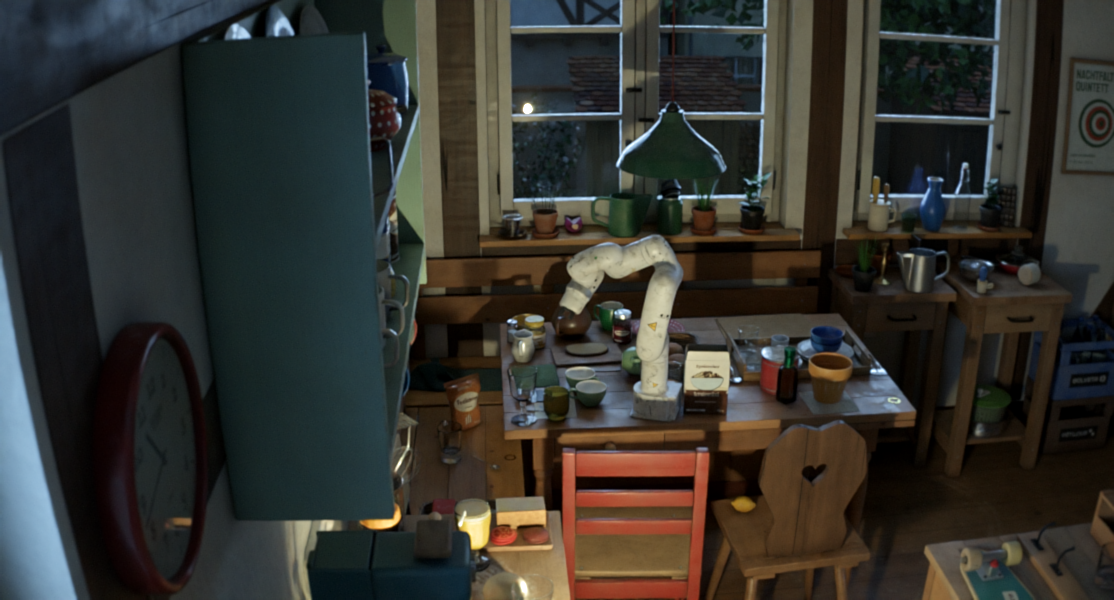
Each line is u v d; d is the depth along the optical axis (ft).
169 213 3.767
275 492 4.531
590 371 11.390
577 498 9.503
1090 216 14.422
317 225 4.132
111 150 3.126
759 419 10.650
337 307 4.254
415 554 5.045
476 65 13.229
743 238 13.918
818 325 12.960
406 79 6.603
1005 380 15.043
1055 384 14.249
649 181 14.081
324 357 4.326
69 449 2.707
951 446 14.105
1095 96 13.752
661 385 10.663
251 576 4.817
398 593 5.069
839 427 9.616
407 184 7.185
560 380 11.575
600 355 12.099
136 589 3.094
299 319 4.262
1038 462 14.421
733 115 13.853
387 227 6.552
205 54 3.868
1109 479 13.800
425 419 12.823
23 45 2.401
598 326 12.999
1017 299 13.217
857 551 10.050
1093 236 14.537
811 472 13.941
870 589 11.860
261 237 4.134
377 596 5.071
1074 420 14.453
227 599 4.336
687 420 10.661
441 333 14.445
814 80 13.526
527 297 14.178
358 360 4.339
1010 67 13.775
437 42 13.092
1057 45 13.490
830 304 14.603
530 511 7.968
